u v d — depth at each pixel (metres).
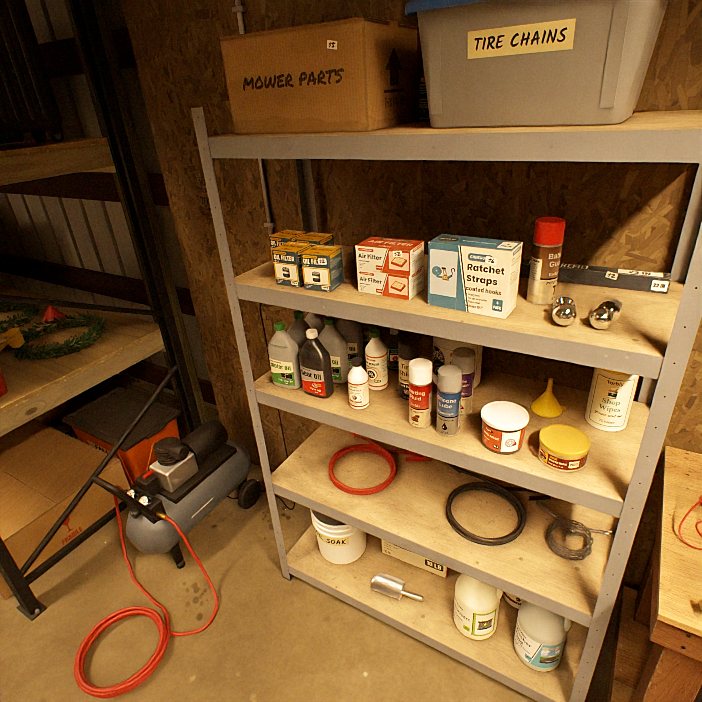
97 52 1.799
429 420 1.383
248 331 2.259
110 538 2.345
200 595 2.045
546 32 0.860
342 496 1.738
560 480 1.172
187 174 2.021
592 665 1.375
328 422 1.503
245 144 1.204
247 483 2.409
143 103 2.163
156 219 2.380
